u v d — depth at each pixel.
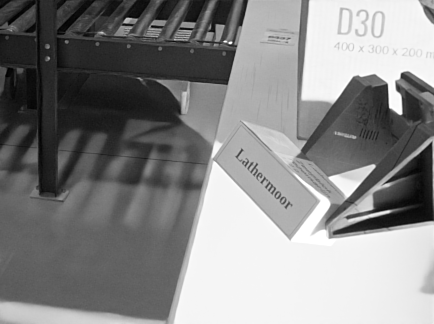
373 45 0.997
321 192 0.572
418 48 0.989
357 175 0.962
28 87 3.606
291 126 1.099
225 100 1.182
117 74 2.737
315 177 0.596
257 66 1.328
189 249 0.803
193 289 0.737
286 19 1.601
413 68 0.998
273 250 0.802
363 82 0.638
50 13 2.697
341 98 0.647
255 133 0.600
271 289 0.739
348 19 0.993
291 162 0.591
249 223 0.852
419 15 0.976
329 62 1.014
